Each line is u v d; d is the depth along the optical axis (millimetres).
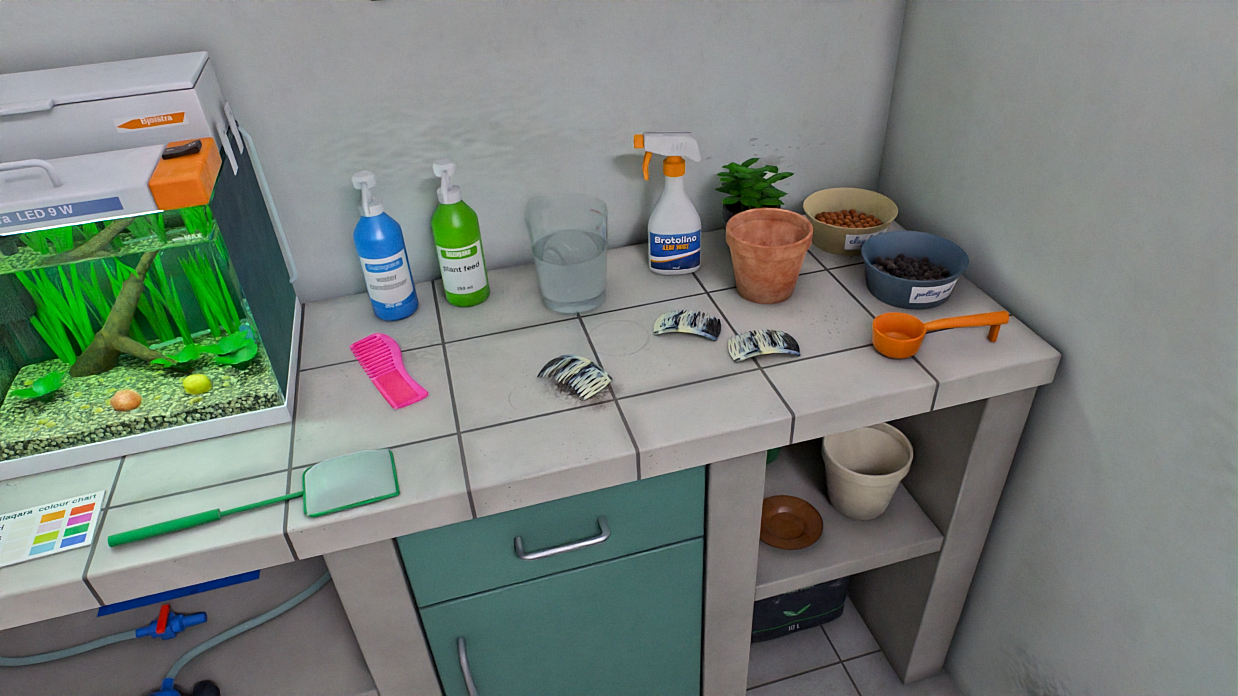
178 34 1006
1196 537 920
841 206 1358
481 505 918
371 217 1105
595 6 1124
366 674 1118
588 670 1210
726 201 1223
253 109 1079
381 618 1011
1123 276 947
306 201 1169
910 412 1031
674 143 1140
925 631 1412
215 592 1244
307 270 1230
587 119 1214
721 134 1289
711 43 1199
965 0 1116
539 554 979
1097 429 1035
